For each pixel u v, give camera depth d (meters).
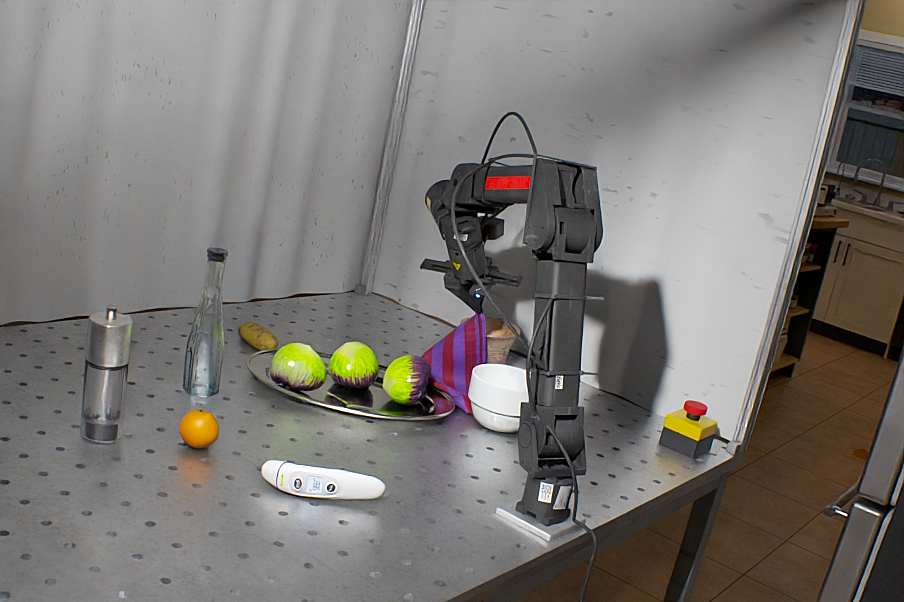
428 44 2.037
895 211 6.470
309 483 1.180
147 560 0.979
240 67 1.743
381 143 2.100
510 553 1.153
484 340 1.619
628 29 1.733
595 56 1.789
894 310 6.015
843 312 6.243
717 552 2.982
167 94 1.647
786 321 5.082
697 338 1.698
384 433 1.434
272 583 0.989
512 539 1.188
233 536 1.064
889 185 6.501
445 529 1.181
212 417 1.252
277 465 1.182
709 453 1.612
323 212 2.044
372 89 2.025
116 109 1.583
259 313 1.881
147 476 1.155
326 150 1.993
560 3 1.814
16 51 1.411
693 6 1.645
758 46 1.574
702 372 1.702
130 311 1.733
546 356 1.200
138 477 1.159
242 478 1.204
